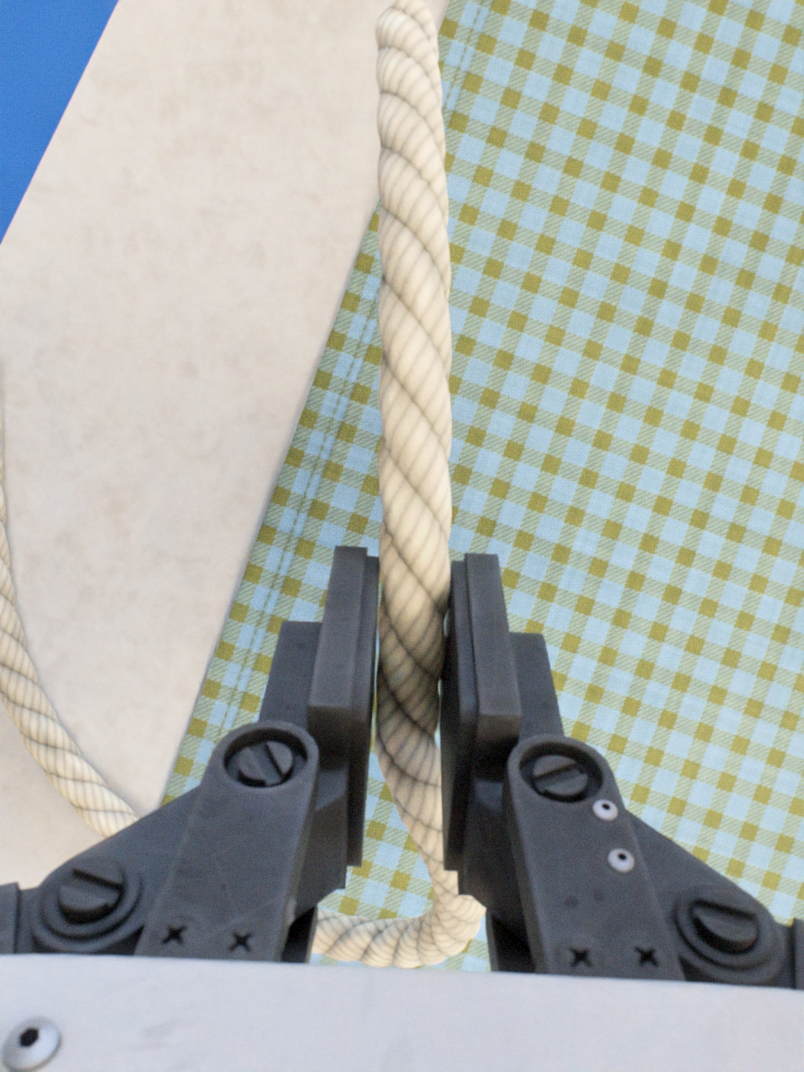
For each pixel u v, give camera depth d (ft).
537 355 0.818
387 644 0.429
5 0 0.787
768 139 0.824
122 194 0.800
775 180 0.826
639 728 0.836
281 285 0.812
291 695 0.374
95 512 0.808
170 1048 0.199
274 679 0.382
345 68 0.808
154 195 0.802
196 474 0.813
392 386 0.408
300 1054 0.199
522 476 0.821
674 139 0.819
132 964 0.220
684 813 0.842
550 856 0.284
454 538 0.819
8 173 0.792
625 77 0.814
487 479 0.819
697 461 0.831
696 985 0.225
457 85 0.805
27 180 0.793
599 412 0.823
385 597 0.423
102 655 0.813
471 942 0.833
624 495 0.827
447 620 0.449
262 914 0.259
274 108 0.806
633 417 0.825
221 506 0.815
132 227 0.802
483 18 0.804
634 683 0.834
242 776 0.313
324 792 0.326
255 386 0.813
